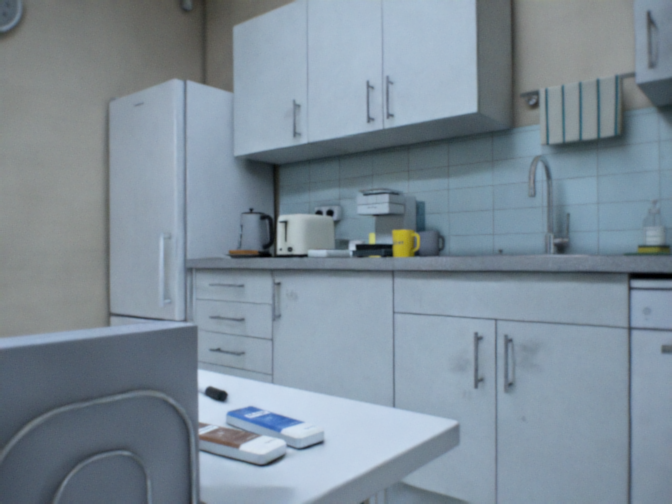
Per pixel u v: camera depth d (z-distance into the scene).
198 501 0.379
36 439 0.296
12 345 0.289
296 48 2.486
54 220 2.715
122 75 3.003
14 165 2.571
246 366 2.332
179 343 0.369
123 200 2.802
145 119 2.673
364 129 2.247
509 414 1.610
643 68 1.605
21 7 2.595
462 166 2.325
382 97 2.192
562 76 2.072
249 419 0.545
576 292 1.491
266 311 2.254
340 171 2.741
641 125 1.896
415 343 1.811
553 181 2.088
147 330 0.351
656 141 1.867
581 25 2.027
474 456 1.680
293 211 2.944
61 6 2.744
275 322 2.221
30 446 0.294
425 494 1.862
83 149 2.832
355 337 1.967
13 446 0.281
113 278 2.866
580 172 2.025
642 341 1.379
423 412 1.792
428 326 1.780
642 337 1.379
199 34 3.406
